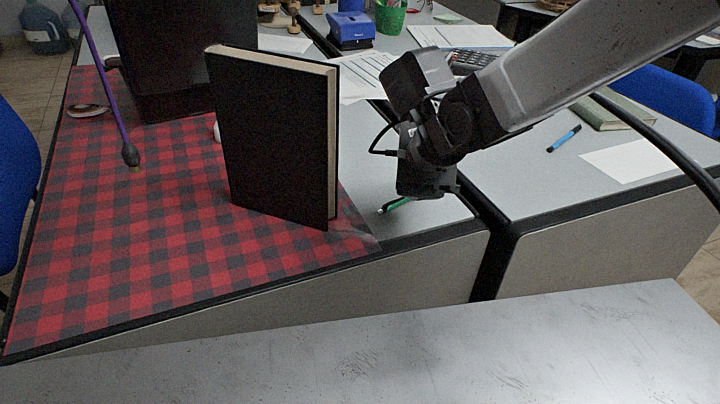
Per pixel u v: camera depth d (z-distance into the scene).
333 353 0.425
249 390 0.392
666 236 0.848
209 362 0.412
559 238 0.679
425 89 0.399
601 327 0.467
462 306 0.479
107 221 0.605
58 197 0.641
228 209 0.638
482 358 0.429
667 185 0.748
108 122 0.822
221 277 0.535
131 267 0.541
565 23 0.276
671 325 0.474
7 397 0.379
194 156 0.745
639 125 0.292
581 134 0.880
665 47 0.243
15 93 2.475
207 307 0.502
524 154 0.807
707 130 0.958
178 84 0.758
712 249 1.720
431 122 0.385
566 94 0.292
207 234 0.594
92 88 0.933
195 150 0.760
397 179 0.524
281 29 1.324
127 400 0.381
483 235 0.642
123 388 0.389
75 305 0.493
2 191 0.812
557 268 0.742
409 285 0.644
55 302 0.495
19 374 0.395
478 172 0.751
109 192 0.656
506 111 0.324
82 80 0.961
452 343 0.441
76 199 0.639
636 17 0.243
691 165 0.271
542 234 0.650
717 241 1.760
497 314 0.473
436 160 0.422
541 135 0.869
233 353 0.420
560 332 0.459
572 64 0.281
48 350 0.450
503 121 0.329
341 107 0.925
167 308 0.495
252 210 0.639
